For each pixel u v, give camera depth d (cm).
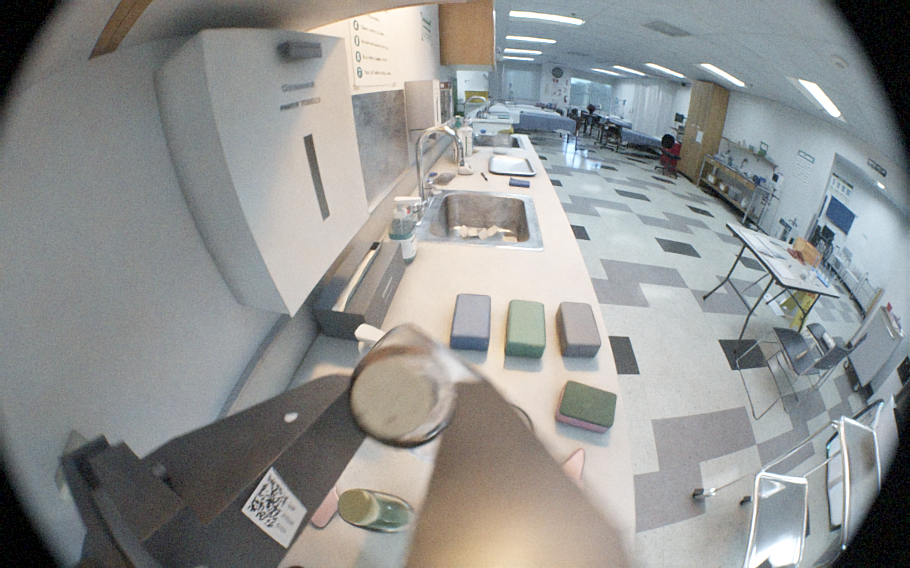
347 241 45.9
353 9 26.5
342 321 49.2
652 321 164.8
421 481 32.6
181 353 23.7
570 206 309.3
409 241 67.6
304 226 33.6
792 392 85.5
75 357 8.5
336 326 50.7
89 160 8.5
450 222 114.5
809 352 67.2
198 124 16.5
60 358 6.5
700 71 278.7
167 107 14.9
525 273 67.8
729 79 236.3
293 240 31.7
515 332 48.2
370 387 5.4
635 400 122.2
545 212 94.6
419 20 87.6
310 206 34.2
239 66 16.3
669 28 175.4
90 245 10.8
